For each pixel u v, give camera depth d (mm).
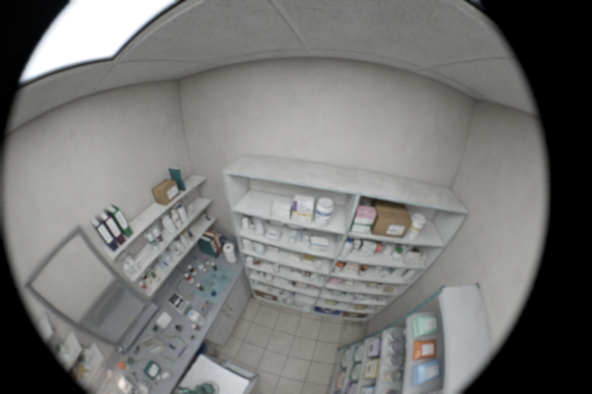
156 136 1096
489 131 371
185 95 1180
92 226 647
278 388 1001
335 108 906
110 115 673
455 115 582
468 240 527
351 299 1420
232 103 1103
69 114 388
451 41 149
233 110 1130
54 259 326
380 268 1126
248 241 1425
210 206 1786
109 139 714
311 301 1693
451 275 589
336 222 1058
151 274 1003
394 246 1128
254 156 1243
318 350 1414
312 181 902
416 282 975
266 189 1375
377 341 772
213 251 1665
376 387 398
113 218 751
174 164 1345
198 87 1108
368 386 493
